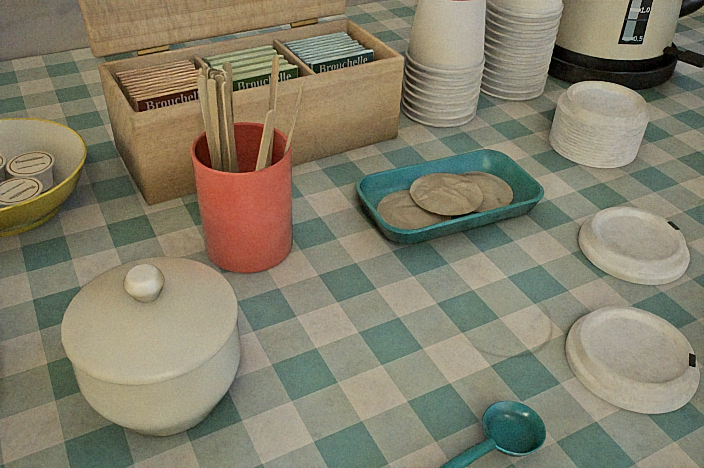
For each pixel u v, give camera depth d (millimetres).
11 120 577
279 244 493
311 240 530
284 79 593
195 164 450
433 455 384
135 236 526
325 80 574
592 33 733
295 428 395
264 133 417
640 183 610
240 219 462
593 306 483
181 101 554
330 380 423
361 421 400
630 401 410
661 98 743
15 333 444
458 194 559
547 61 718
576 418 407
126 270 384
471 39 627
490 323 466
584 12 729
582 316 475
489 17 696
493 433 393
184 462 375
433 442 390
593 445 393
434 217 543
